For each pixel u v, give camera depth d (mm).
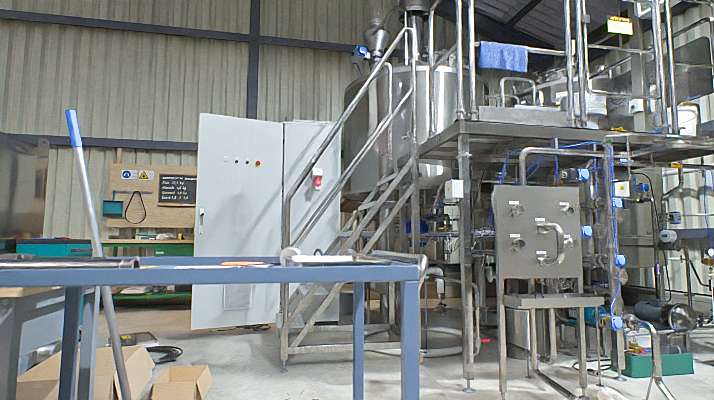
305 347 2904
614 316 2387
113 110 5953
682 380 2723
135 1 6155
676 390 2539
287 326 2893
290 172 4202
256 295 3967
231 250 3902
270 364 3036
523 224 2407
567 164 3906
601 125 4596
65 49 5908
